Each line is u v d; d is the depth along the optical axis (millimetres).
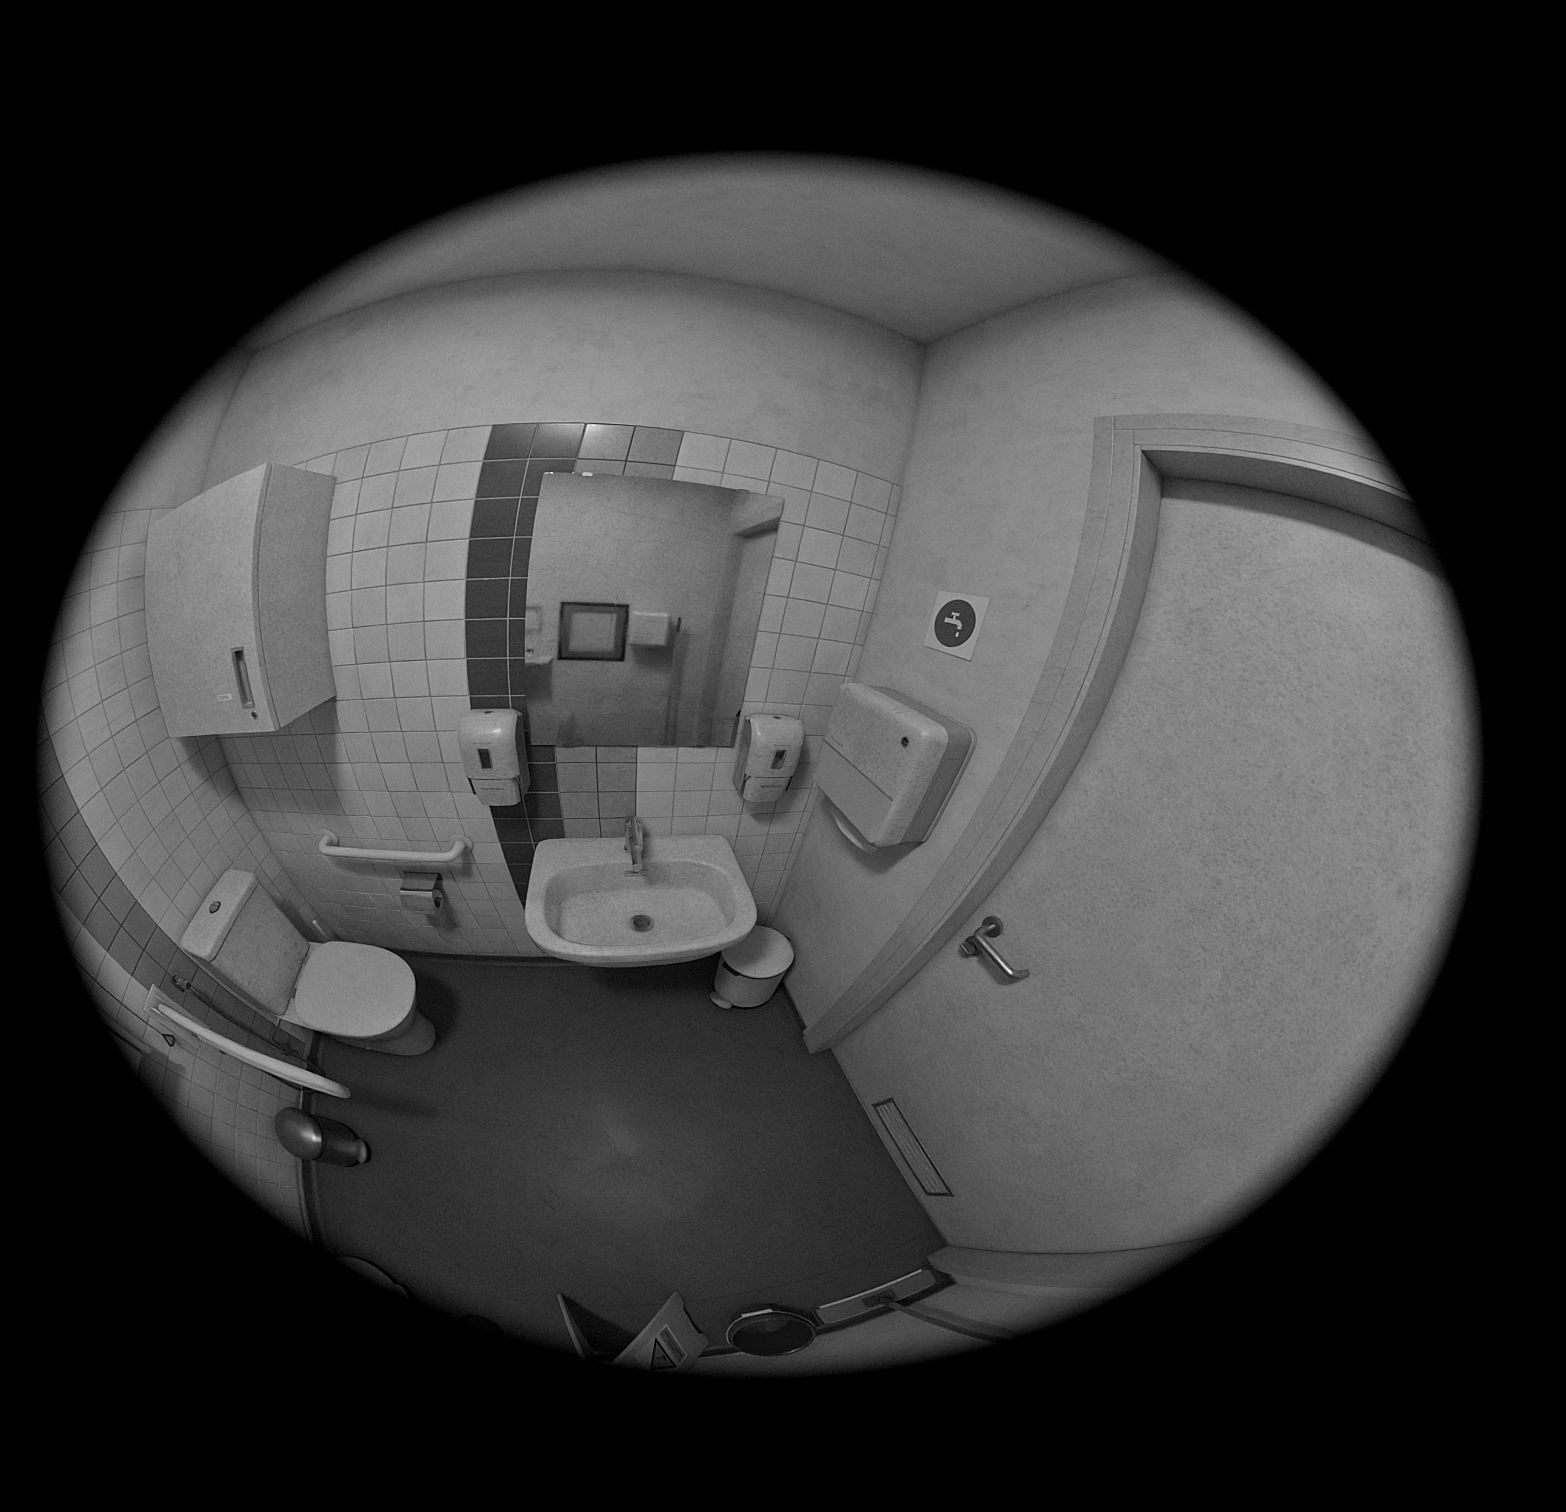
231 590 226
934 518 676
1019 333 250
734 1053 1131
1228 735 287
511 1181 434
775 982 1247
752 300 345
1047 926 549
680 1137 768
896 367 525
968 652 653
